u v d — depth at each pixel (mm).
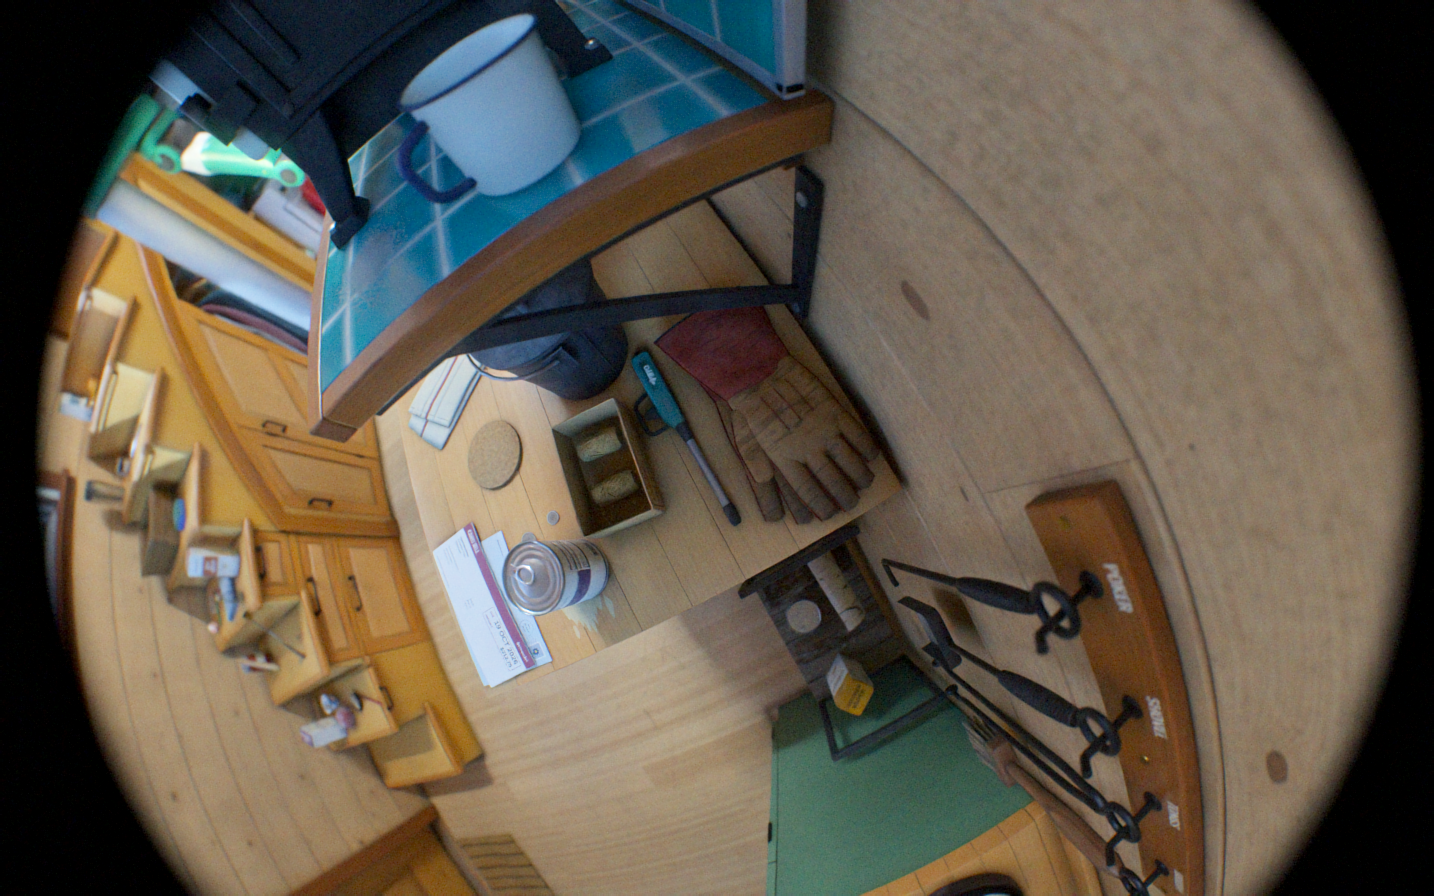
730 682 1222
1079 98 72
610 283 528
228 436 747
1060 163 96
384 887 752
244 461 796
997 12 72
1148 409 112
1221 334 69
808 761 783
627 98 205
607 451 458
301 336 1269
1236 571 83
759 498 440
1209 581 98
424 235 204
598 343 413
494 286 200
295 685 810
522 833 1164
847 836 484
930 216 185
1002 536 284
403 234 207
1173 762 109
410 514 1479
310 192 1198
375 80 165
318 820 687
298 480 1035
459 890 1030
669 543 454
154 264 429
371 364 188
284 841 504
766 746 1165
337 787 859
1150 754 129
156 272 444
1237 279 55
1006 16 70
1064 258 121
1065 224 111
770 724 1179
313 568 965
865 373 399
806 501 413
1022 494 233
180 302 571
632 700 1242
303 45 89
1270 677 62
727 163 203
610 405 452
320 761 864
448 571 475
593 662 1281
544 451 493
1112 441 140
